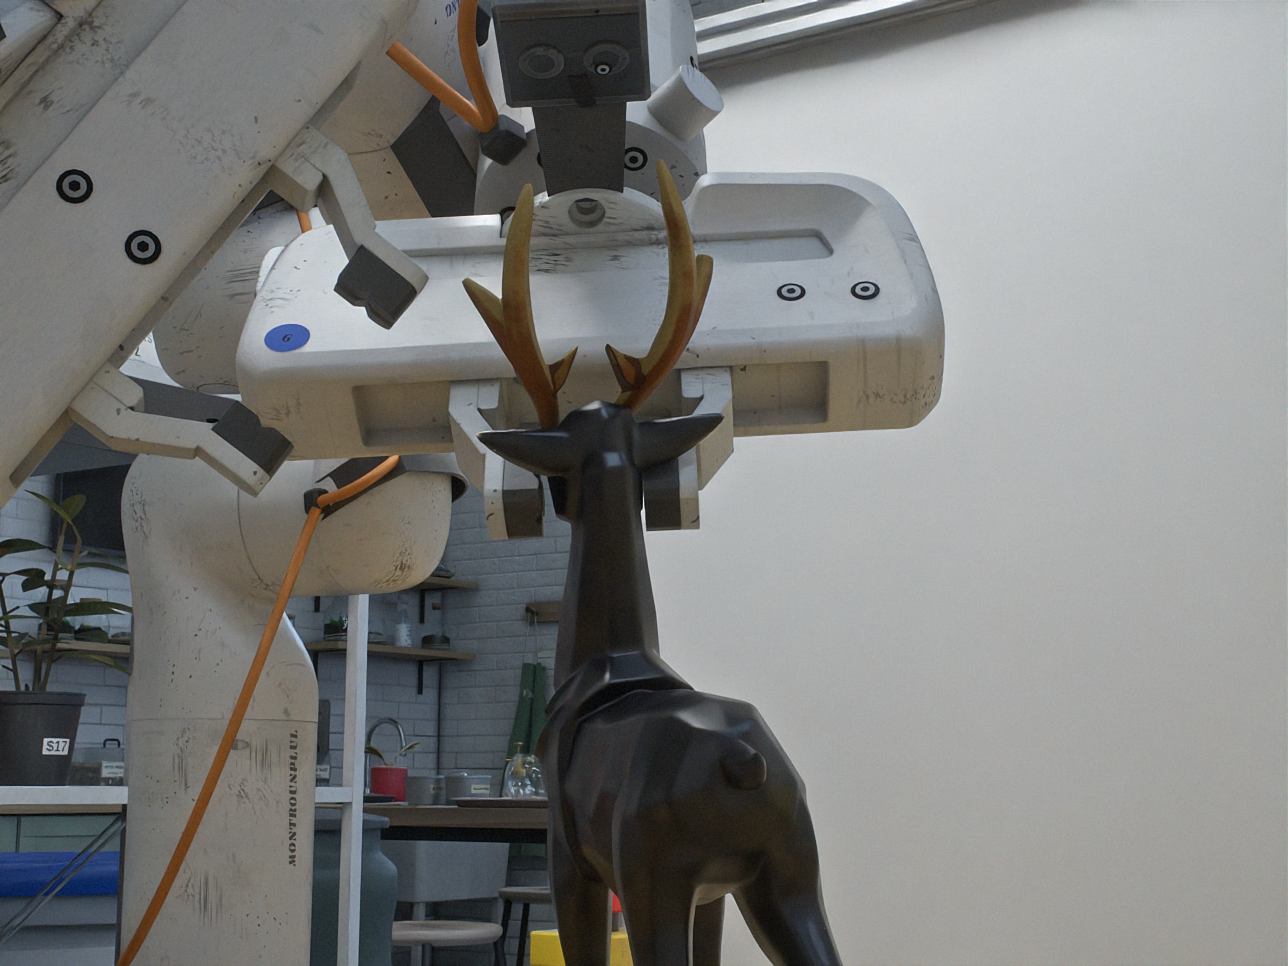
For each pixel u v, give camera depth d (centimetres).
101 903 276.1
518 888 564.8
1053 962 120.0
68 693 183.2
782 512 135.6
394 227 57.4
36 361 43.6
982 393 128.2
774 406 54.9
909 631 128.8
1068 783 121.1
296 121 46.1
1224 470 118.3
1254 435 117.5
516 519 50.2
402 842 712.4
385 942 229.3
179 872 93.3
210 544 96.2
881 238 55.3
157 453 46.4
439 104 64.7
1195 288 120.9
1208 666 117.1
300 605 748.8
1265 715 114.8
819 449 134.7
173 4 45.8
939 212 132.0
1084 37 127.7
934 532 128.8
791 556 134.7
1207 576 117.9
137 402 44.9
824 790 130.7
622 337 53.0
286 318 54.3
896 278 54.2
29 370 43.5
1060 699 122.1
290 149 46.6
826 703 131.5
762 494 136.8
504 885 746.3
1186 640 118.1
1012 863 122.4
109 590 671.5
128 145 44.8
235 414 45.5
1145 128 124.3
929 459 129.7
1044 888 121.0
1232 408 118.5
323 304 54.8
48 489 653.3
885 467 131.5
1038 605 123.9
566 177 56.0
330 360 52.9
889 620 129.7
